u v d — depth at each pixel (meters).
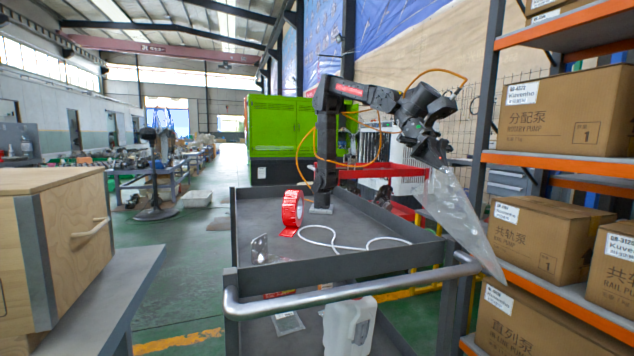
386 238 0.685
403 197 3.061
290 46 15.554
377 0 6.290
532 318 0.945
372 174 1.716
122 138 18.045
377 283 0.416
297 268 0.456
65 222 0.600
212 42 24.273
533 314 0.942
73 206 0.635
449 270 0.463
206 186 5.151
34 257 0.509
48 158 9.510
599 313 0.739
